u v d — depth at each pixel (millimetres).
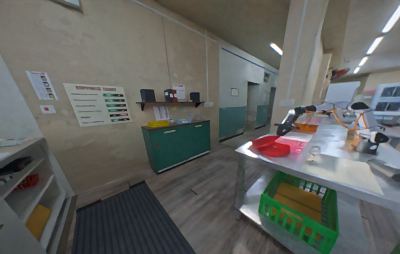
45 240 770
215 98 2428
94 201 1174
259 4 1455
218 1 1399
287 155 665
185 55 1777
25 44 888
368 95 5106
